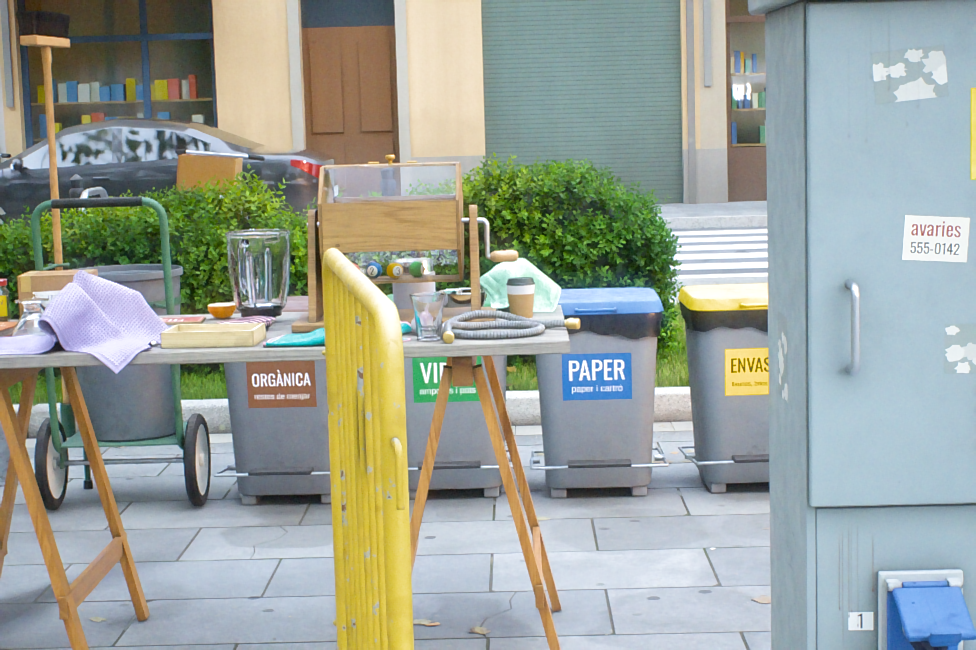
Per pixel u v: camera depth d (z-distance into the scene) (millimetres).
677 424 6847
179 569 4863
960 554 2084
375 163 4055
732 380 5534
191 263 7665
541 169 7753
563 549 4961
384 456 2107
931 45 1995
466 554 4942
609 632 4158
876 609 2094
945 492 2059
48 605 4538
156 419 5652
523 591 4544
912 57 1997
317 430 5570
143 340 3792
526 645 4076
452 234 3884
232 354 3667
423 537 5148
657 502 5514
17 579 4807
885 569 2088
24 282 4190
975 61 1996
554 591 4333
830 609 2095
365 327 2426
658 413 6909
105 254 7658
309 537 5189
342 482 3011
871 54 1997
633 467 5472
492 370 4267
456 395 5573
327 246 3892
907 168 2013
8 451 6084
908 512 2079
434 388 5569
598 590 4525
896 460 2055
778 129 2214
